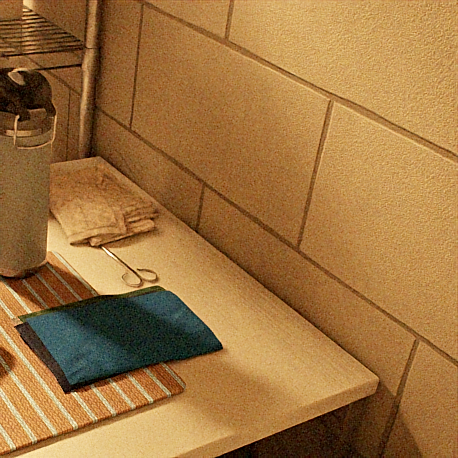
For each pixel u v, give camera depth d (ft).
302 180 3.365
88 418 2.835
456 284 2.832
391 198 2.991
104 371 3.011
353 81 3.022
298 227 3.447
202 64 3.754
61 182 4.129
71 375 2.966
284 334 3.388
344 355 3.304
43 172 3.284
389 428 3.255
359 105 3.023
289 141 3.380
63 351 3.066
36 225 3.387
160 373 3.075
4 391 2.912
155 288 3.540
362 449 3.413
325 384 3.138
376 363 3.237
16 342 3.153
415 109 2.817
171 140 4.097
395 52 2.836
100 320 3.253
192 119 3.911
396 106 2.882
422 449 3.131
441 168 2.780
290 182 3.429
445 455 3.041
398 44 2.818
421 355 3.034
